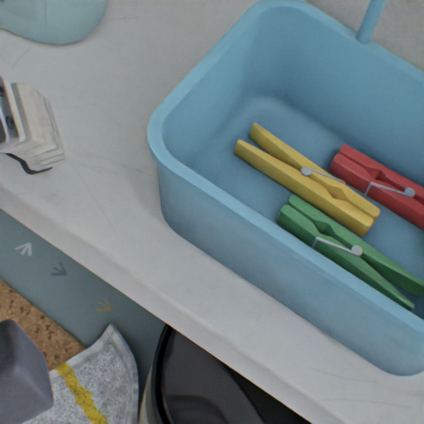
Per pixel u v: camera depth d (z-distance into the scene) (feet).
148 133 1.275
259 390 1.896
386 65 1.403
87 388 2.480
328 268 1.210
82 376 2.495
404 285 1.423
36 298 2.615
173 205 1.352
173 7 1.665
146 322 2.625
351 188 1.514
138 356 2.572
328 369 1.365
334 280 1.212
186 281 1.404
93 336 2.583
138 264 1.407
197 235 1.379
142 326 2.617
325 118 1.536
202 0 1.682
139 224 1.440
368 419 1.336
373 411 1.343
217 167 1.499
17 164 1.463
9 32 1.588
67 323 2.591
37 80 1.547
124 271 1.402
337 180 1.471
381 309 1.196
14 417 1.005
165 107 1.300
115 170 1.482
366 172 1.489
